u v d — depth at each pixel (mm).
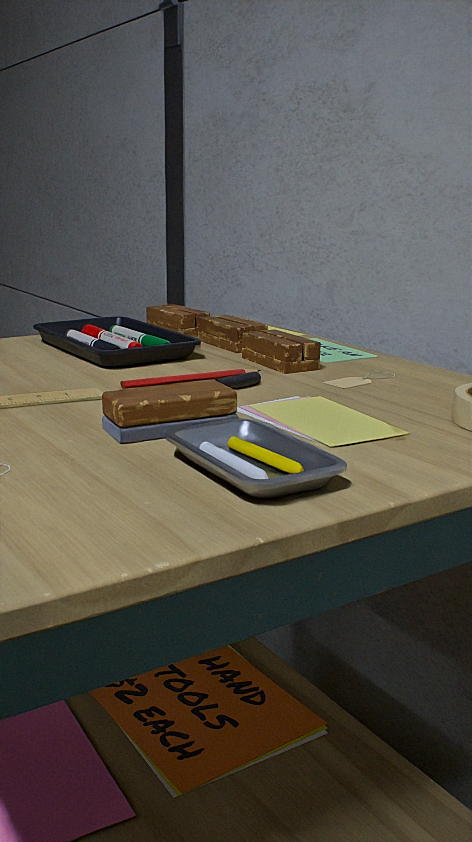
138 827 834
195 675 1098
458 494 527
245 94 1255
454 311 964
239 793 885
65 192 1931
